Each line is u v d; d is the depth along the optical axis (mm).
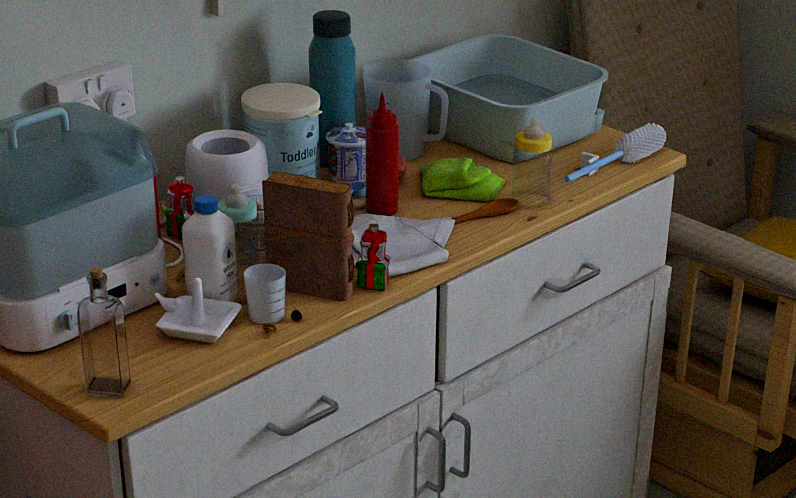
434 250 2611
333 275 2466
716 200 3704
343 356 2484
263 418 2403
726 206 3741
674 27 3454
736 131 3707
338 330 2451
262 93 2751
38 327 2306
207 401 2299
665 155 2985
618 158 2968
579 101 2967
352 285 2532
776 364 3204
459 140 2993
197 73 2754
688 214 3638
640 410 3242
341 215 2409
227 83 2813
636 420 3250
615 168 2931
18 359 2320
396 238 2652
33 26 2476
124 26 2603
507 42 3160
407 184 2851
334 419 2529
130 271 2392
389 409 2625
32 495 2433
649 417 3277
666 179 2974
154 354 2341
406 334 2579
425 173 2823
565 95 2913
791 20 3743
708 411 3377
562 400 3010
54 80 2535
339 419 2539
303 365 2423
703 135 3612
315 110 2725
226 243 2407
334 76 2802
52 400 2244
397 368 2597
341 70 2800
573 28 3315
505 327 2777
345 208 2407
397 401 2632
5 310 2290
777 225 3514
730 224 3773
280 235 2459
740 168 3754
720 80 3622
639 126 3447
